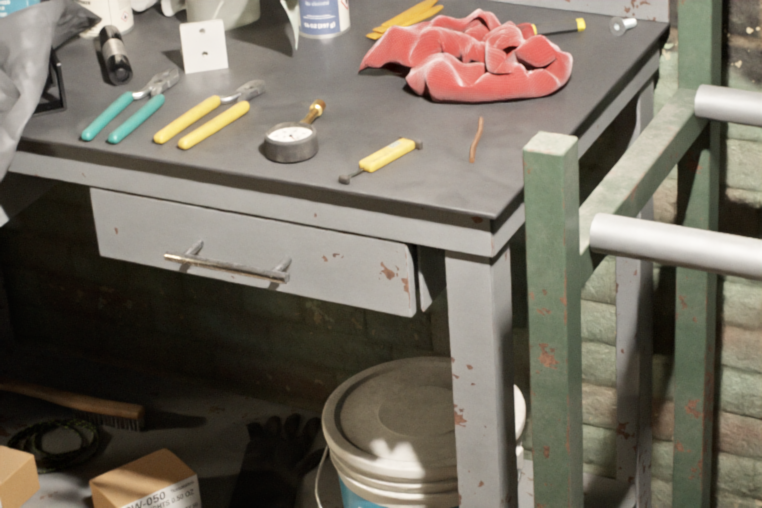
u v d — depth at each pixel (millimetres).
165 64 2199
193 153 1977
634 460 2529
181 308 2837
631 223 1737
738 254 1686
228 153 1971
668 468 2557
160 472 2540
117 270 2861
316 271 1963
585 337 2516
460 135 1971
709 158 2084
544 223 1688
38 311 2989
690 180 2107
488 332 1902
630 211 1856
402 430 2276
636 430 2446
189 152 1980
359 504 2289
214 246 2013
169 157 1973
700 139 2076
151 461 2565
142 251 2066
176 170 1983
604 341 2505
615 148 2308
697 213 2124
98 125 2033
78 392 2845
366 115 2032
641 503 2514
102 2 2262
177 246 2038
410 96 2068
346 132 1997
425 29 2093
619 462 2542
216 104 2069
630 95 2153
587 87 2059
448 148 1945
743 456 2495
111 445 2712
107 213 2063
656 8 2206
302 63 2172
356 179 1896
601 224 1745
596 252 1763
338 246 1933
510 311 1935
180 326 2856
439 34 2082
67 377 2885
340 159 1940
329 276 1958
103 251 2094
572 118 1990
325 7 2217
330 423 2297
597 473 2619
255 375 2834
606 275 2451
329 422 2299
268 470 2627
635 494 2522
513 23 2238
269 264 1989
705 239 1703
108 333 2937
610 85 2060
